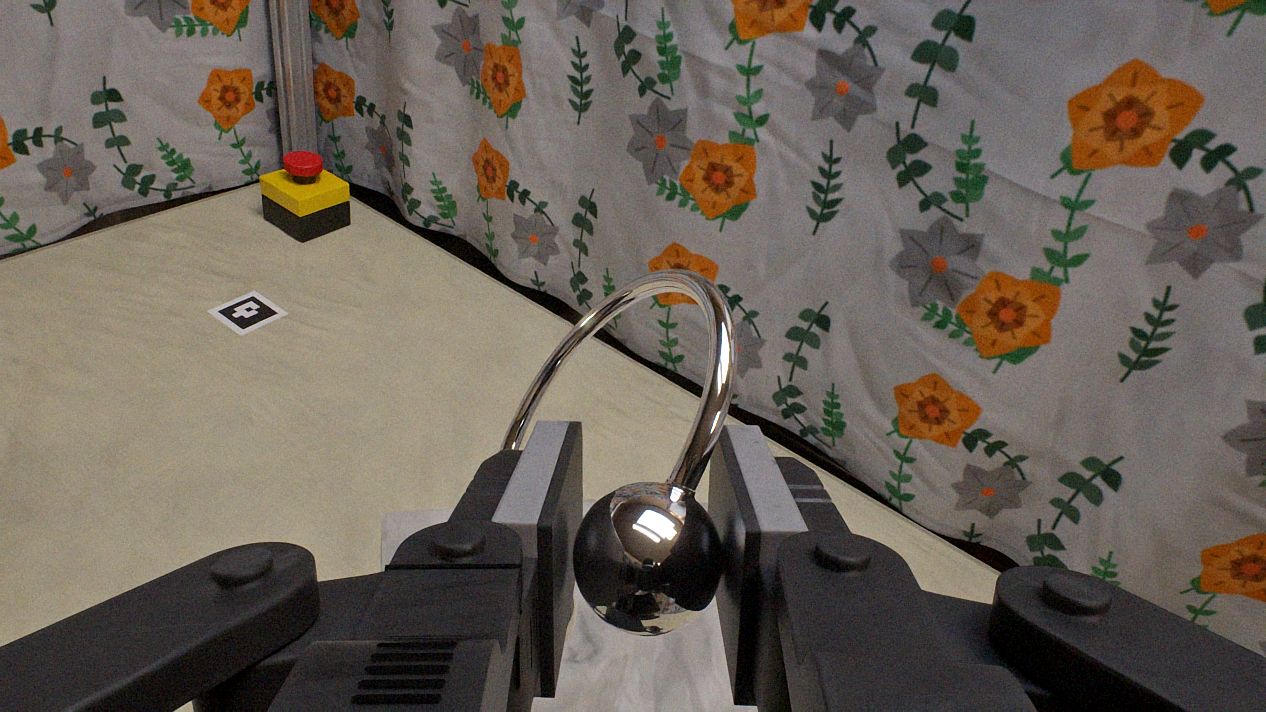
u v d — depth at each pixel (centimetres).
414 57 71.9
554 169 69.6
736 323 65.2
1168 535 50.4
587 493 57.0
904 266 54.4
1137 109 40.9
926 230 52.1
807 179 55.8
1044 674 5.4
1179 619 5.5
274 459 53.3
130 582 43.7
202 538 47.1
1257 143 39.2
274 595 5.8
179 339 61.1
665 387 69.5
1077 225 45.3
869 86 50.3
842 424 64.0
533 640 7.2
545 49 63.3
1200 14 37.5
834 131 53.1
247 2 72.9
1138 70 40.0
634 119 60.7
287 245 75.2
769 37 51.8
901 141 50.8
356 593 6.7
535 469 8.7
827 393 63.9
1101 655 5.1
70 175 67.4
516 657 6.5
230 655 5.4
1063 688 5.3
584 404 65.2
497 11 64.1
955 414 55.7
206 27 70.6
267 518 49.3
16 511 45.7
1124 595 5.8
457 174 78.8
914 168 51.1
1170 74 39.4
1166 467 48.7
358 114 82.7
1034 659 5.5
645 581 8.2
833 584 6.0
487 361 67.1
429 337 68.1
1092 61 41.0
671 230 63.2
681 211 61.8
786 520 7.4
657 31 55.6
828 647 5.2
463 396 62.8
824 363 62.8
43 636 5.2
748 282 62.7
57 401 53.3
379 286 72.9
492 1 64.1
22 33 58.1
